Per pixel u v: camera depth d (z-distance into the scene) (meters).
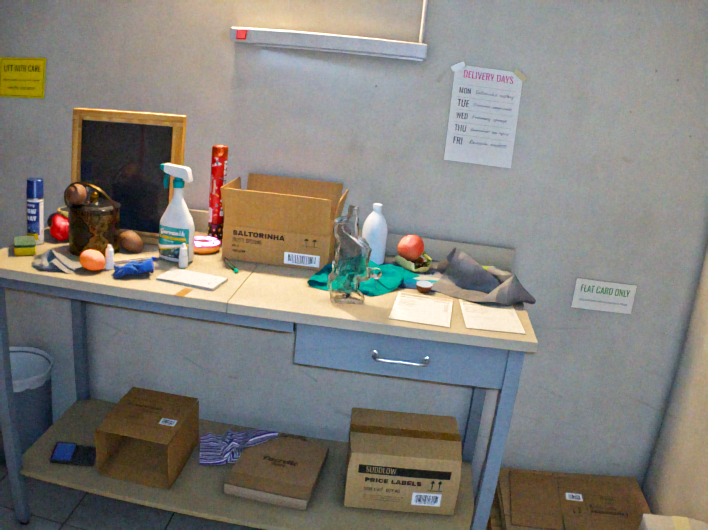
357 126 2.150
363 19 2.059
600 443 2.373
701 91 2.019
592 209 2.155
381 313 1.720
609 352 2.278
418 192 2.190
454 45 2.058
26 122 2.233
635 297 2.219
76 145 2.022
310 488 2.040
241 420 2.464
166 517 2.189
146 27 2.115
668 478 2.170
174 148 2.000
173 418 2.095
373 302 1.791
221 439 2.319
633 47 2.006
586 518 2.074
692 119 2.046
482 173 2.156
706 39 1.973
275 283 1.851
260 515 1.947
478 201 2.181
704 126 2.048
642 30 1.988
